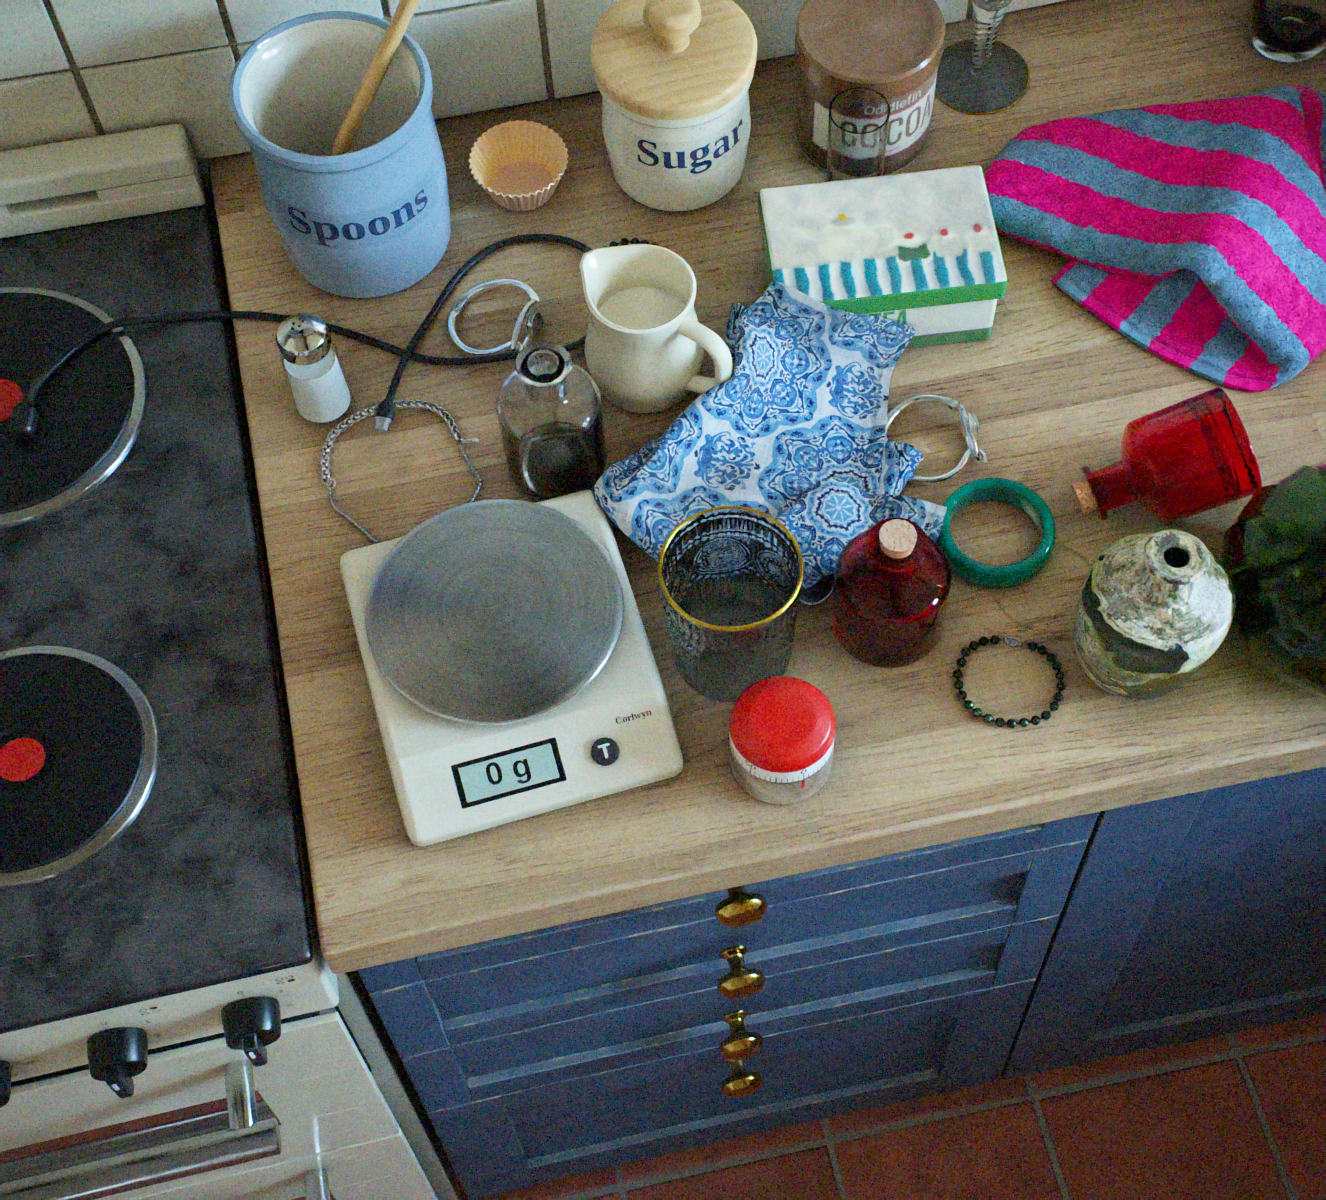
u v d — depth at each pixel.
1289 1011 1.919
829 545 1.285
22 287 1.438
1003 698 1.262
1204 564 1.162
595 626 1.241
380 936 1.199
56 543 1.340
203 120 1.456
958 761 1.242
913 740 1.250
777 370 1.352
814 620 1.293
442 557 1.268
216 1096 1.361
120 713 1.269
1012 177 1.426
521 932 1.234
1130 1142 2.031
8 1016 1.186
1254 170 1.377
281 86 1.373
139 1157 1.282
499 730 1.222
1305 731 1.246
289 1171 1.544
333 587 1.315
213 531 1.341
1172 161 1.411
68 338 1.411
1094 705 1.258
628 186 1.447
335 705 1.273
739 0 1.464
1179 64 1.508
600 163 1.482
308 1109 1.428
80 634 1.306
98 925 1.210
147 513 1.349
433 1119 1.653
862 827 1.223
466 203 1.467
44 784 1.247
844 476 1.334
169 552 1.334
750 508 1.210
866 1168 2.025
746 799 1.234
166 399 1.393
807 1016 1.634
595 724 1.226
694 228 1.450
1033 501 1.308
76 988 1.192
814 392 1.360
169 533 1.341
